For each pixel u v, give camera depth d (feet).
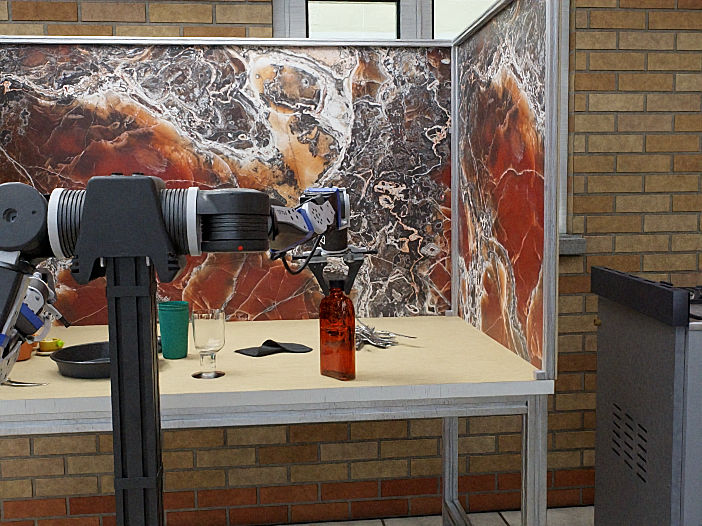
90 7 8.268
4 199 3.420
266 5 8.487
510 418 9.236
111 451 8.716
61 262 7.464
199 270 7.605
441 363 5.663
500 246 6.314
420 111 7.687
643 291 6.040
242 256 7.635
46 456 8.643
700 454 5.565
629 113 9.087
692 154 9.223
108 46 7.331
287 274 7.697
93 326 7.490
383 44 7.528
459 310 7.802
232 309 7.672
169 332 5.875
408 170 7.727
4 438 8.571
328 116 7.600
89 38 7.247
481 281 6.930
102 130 7.394
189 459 8.825
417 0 8.780
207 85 7.456
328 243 4.996
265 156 7.572
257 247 3.545
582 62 8.955
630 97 9.060
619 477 6.814
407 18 8.784
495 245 6.459
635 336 6.373
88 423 4.888
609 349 7.055
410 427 9.105
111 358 3.555
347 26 9.061
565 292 9.178
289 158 7.597
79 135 7.376
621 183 9.140
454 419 7.826
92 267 3.430
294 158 7.602
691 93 9.155
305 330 7.125
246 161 7.558
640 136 9.116
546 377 5.122
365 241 7.747
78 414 4.864
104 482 8.734
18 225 3.399
